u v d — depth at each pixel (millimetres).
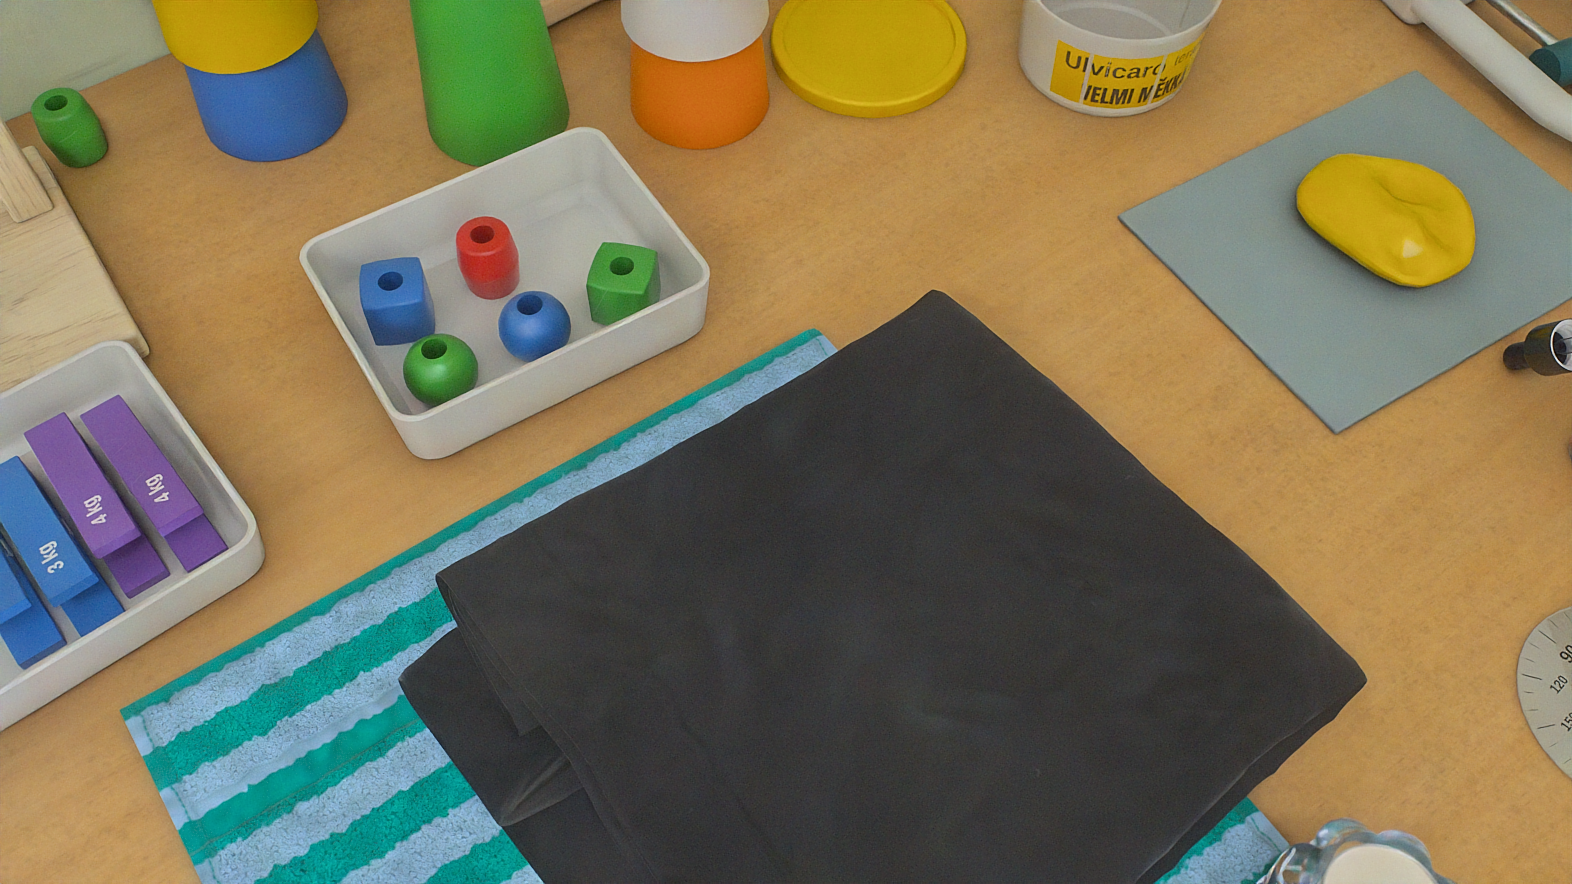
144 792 518
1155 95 710
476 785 512
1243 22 761
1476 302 649
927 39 742
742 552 561
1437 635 557
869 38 742
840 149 706
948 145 708
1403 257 644
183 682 538
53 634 544
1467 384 626
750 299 651
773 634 543
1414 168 669
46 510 551
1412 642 555
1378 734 534
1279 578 571
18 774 522
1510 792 521
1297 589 568
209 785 515
